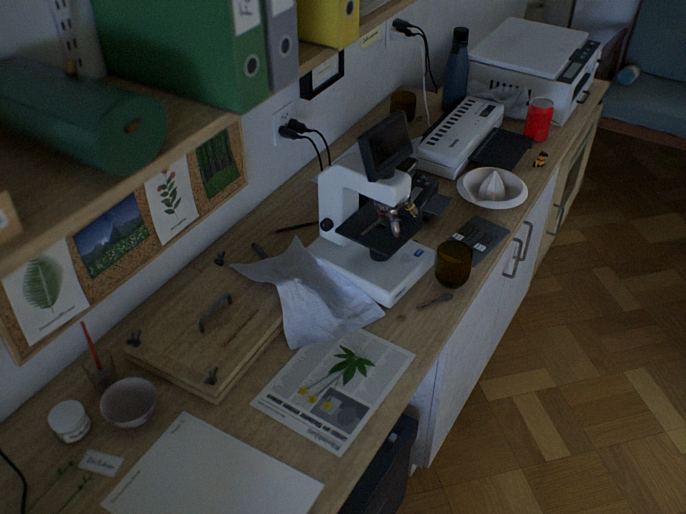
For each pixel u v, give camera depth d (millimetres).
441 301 1357
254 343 1210
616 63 3184
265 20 925
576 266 2581
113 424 1122
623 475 1871
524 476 1873
